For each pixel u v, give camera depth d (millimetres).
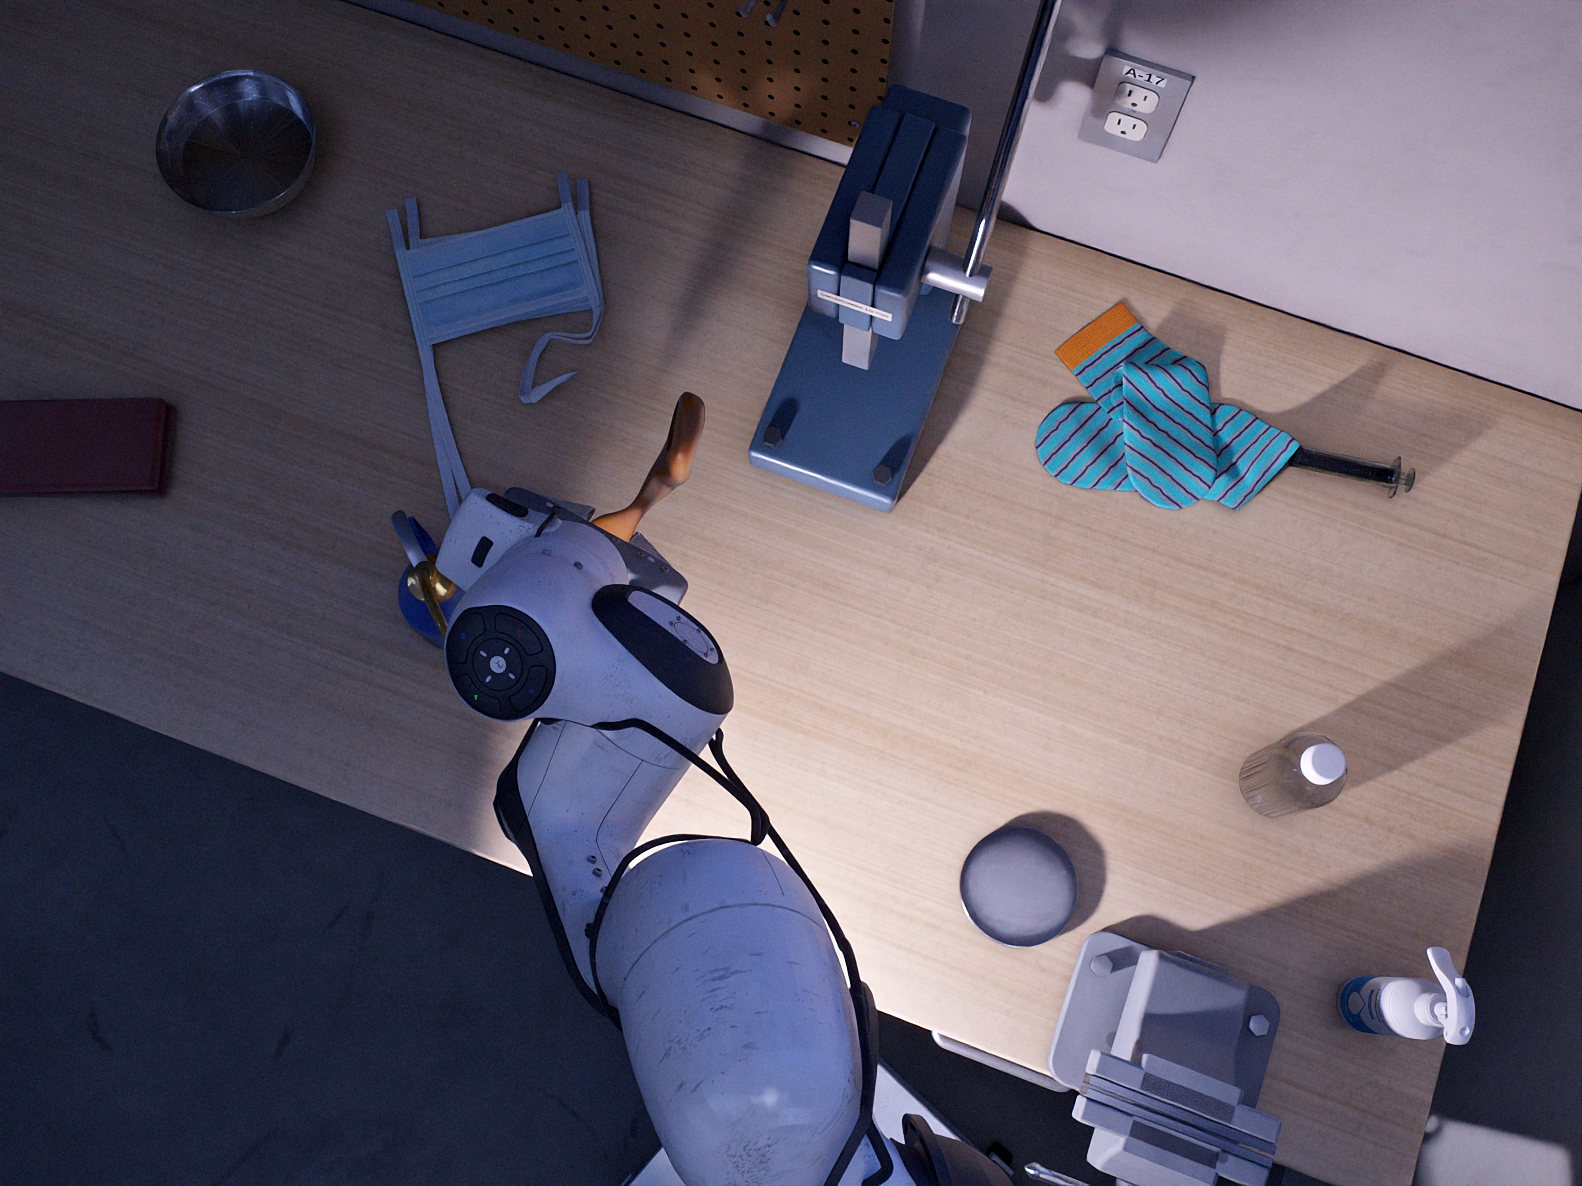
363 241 1341
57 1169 1985
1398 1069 1162
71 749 2128
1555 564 1267
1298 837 1208
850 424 1260
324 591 1258
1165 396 1298
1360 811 1213
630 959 669
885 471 1241
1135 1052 1068
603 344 1316
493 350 1314
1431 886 1198
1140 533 1273
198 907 2072
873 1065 612
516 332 1319
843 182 1057
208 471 1285
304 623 1251
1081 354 1312
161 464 1275
